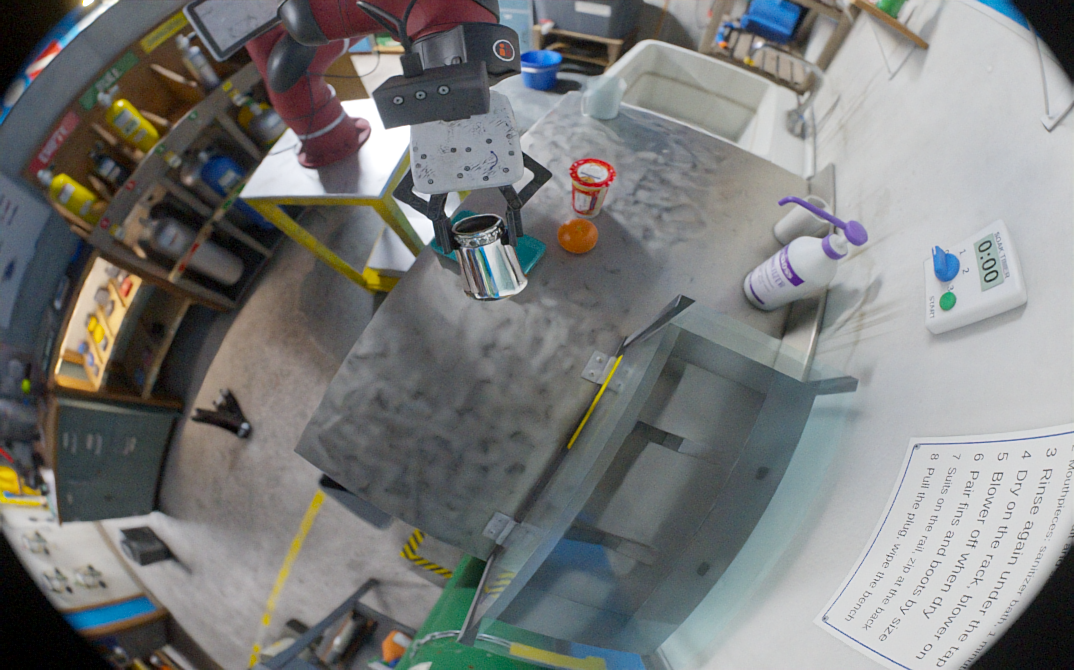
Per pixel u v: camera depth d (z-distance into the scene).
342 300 1.513
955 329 0.183
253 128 1.115
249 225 1.565
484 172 0.293
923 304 0.240
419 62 0.159
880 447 0.222
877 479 0.202
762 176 0.640
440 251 0.556
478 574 0.595
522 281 0.380
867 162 0.421
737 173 0.640
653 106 1.186
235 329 1.474
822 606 0.145
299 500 1.205
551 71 1.819
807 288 0.420
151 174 0.711
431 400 0.501
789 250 0.420
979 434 0.113
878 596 0.102
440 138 0.272
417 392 0.505
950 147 0.200
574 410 0.496
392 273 1.338
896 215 0.322
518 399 0.502
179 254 1.052
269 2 0.278
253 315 1.499
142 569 0.821
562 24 1.585
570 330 0.534
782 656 0.123
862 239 0.310
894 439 0.209
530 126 1.856
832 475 0.265
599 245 0.581
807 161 0.678
